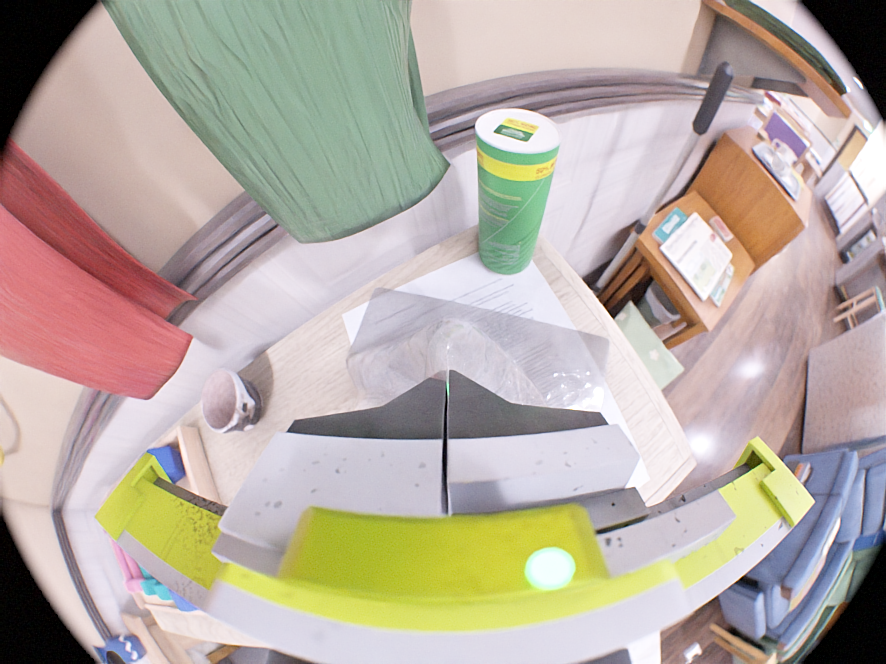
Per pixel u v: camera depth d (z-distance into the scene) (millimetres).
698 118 210
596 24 155
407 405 76
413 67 138
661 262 625
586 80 214
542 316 315
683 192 841
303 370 321
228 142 86
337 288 363
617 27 158
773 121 676
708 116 194
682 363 1017
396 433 60
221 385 281
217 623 185
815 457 426
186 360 275
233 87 62
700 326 585
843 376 440
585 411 64
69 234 58
